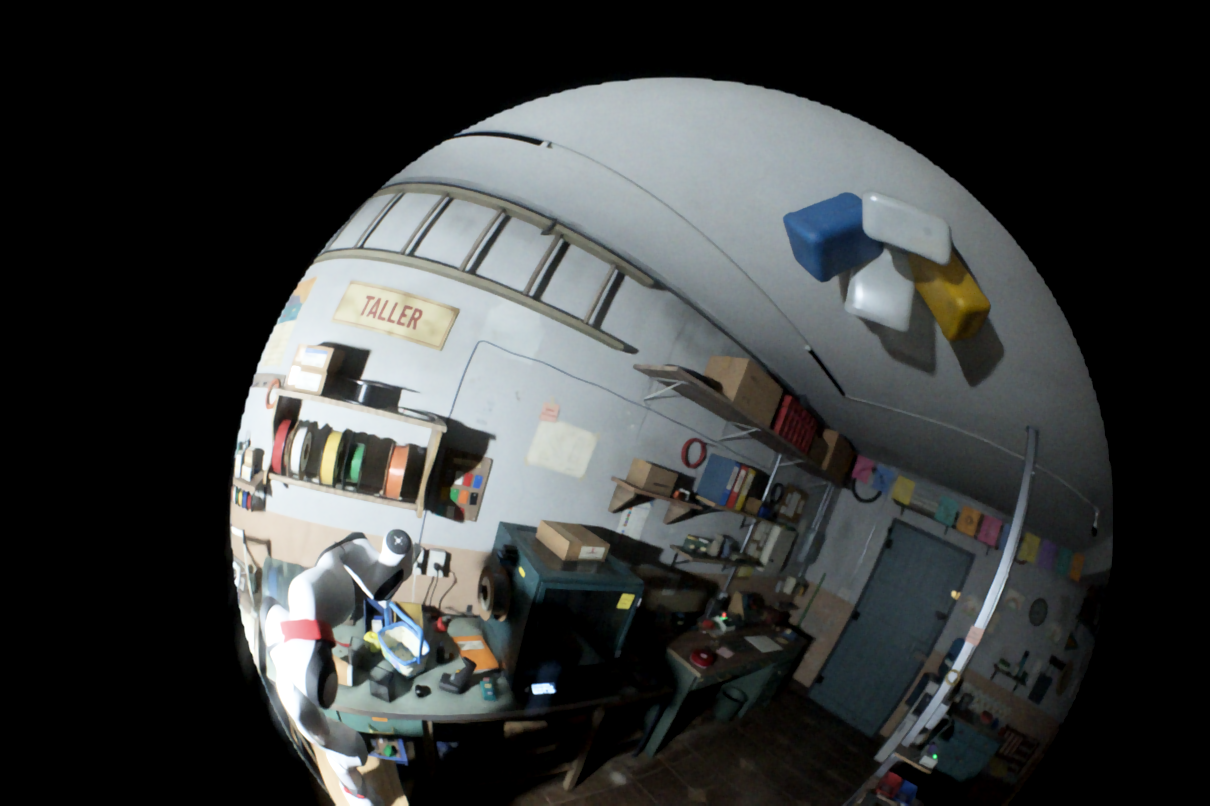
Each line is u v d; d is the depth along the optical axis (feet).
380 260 2.036
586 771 5.583
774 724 9.222
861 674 10.307
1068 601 4.966
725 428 6.901
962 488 8.273
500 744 4.580
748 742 8.087
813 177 1.683
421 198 1.904
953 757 6.028
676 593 7.864
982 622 3.449
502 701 3.470
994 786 3.962
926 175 0.763
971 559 8.361
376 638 2.946
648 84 0.608
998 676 6.711
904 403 5.587
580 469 5.267
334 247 1.153
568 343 4.384
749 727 8.781
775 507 9.260
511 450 4.467
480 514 4.480
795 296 4.020
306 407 2.238
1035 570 6.466
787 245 2.959
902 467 10.073
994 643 7.176
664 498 5.727
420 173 1.401
